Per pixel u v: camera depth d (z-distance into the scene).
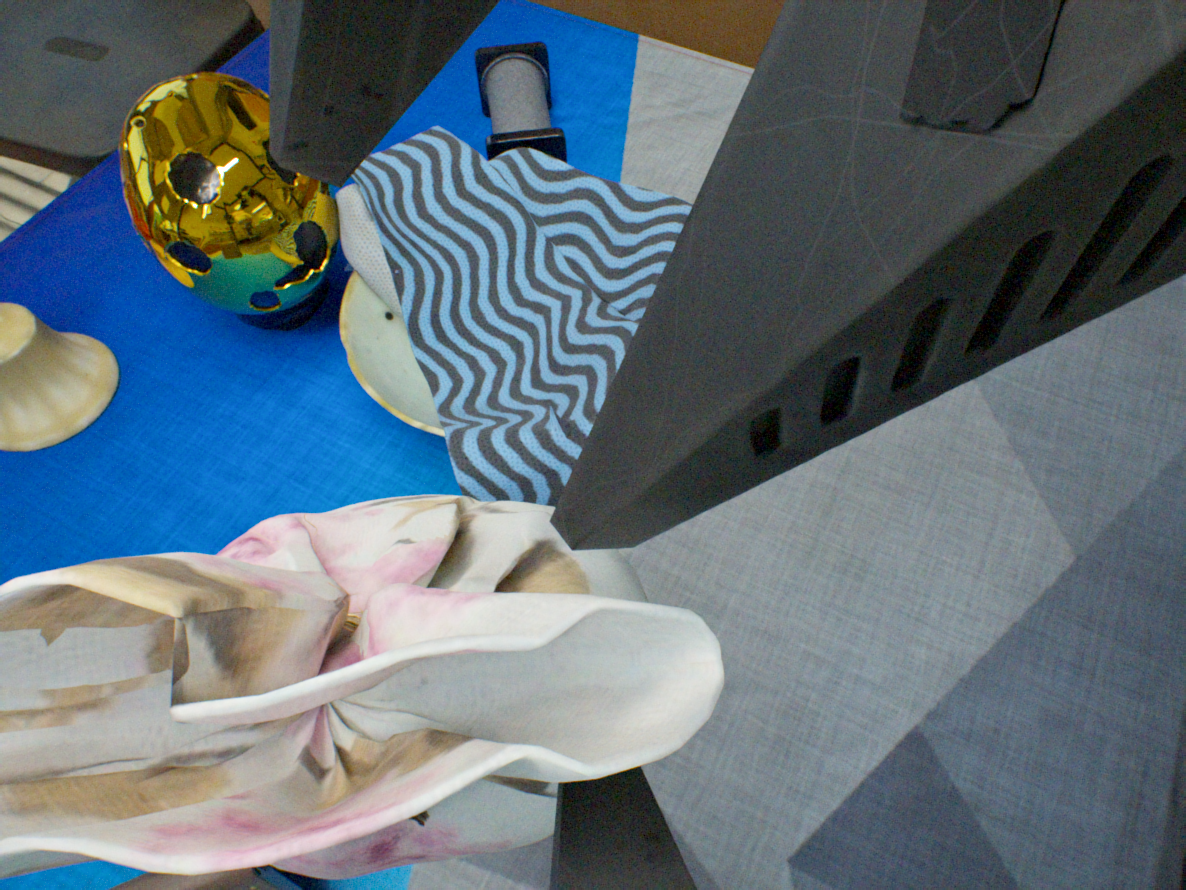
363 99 0.072
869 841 0.362
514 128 0.545
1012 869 0.355
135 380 0.497
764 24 0.764
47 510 0.451
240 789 0.084
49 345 0.461
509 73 0.575
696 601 0.420
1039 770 0.376
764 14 0.756
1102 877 0.353
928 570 0.427
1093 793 0.371
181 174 0.397
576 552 0.127
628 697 0.080
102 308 0.527
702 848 0.361
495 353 0.475
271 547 0.121
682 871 0.077
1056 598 0.419
